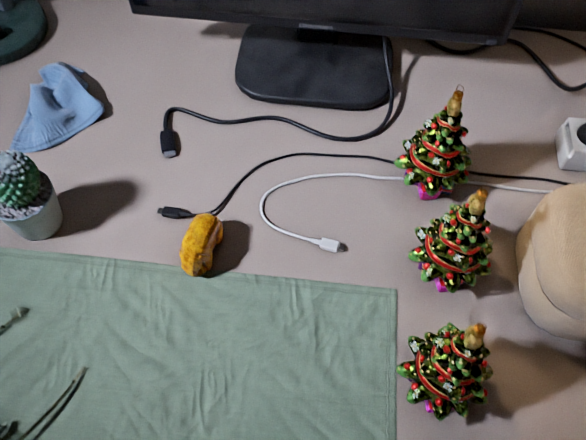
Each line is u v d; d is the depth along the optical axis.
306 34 0.818
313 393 0.583
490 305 0.637
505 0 0.682
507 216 0.698
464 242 0.566
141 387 0.583
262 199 0.700
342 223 0.689
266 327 0.618
